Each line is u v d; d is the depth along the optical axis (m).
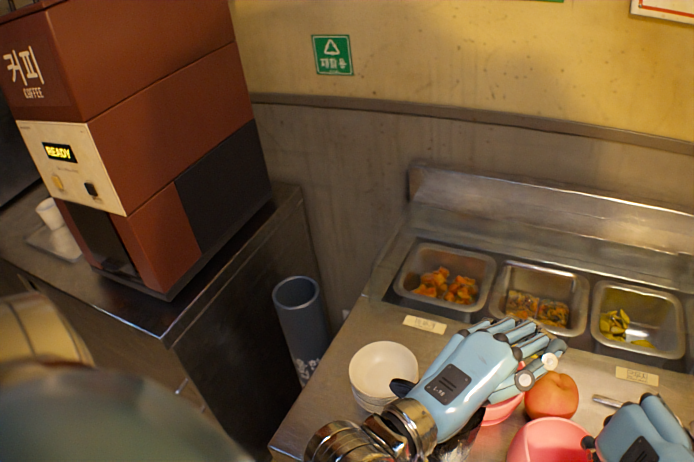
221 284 0.970
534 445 0.577
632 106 0.720
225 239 1.008
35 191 1.402
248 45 1.001
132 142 0.725
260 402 1.212
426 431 0.409
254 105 1.102
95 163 0.688
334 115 1.020
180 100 0.802
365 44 0.882
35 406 0.076
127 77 0.683
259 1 0.916
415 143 0.975
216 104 0.892
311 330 1.000
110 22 0.624
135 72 0.695
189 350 0.909
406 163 1.017
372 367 0.672
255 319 1.117
